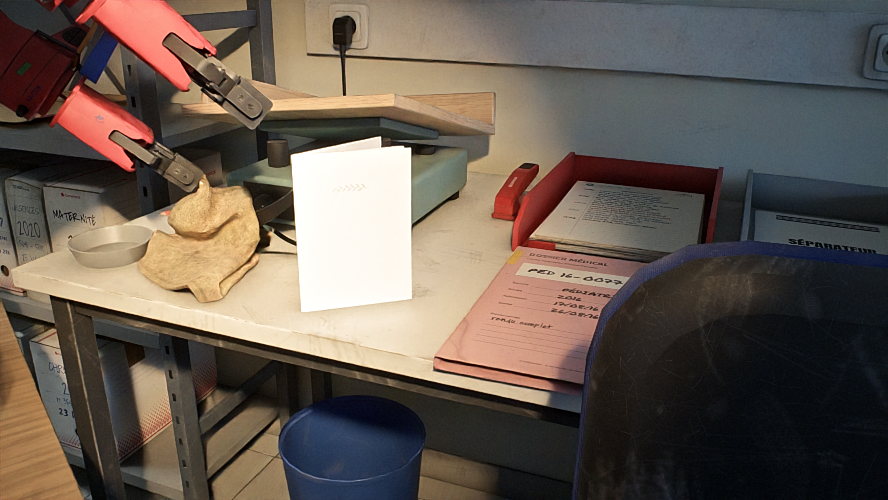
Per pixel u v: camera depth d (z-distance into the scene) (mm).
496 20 1275
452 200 1216
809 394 419
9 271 1458
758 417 431
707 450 444
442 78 1369
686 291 429
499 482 1616
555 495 1571
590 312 790
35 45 775
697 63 1175
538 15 1245
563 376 664
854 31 1075
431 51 1338
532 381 678
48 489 724
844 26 1078
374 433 1481
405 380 781
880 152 1134
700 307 427
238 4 1481
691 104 1219
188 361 1356
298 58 1470
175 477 1484
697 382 436
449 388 763
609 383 456
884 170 1140
